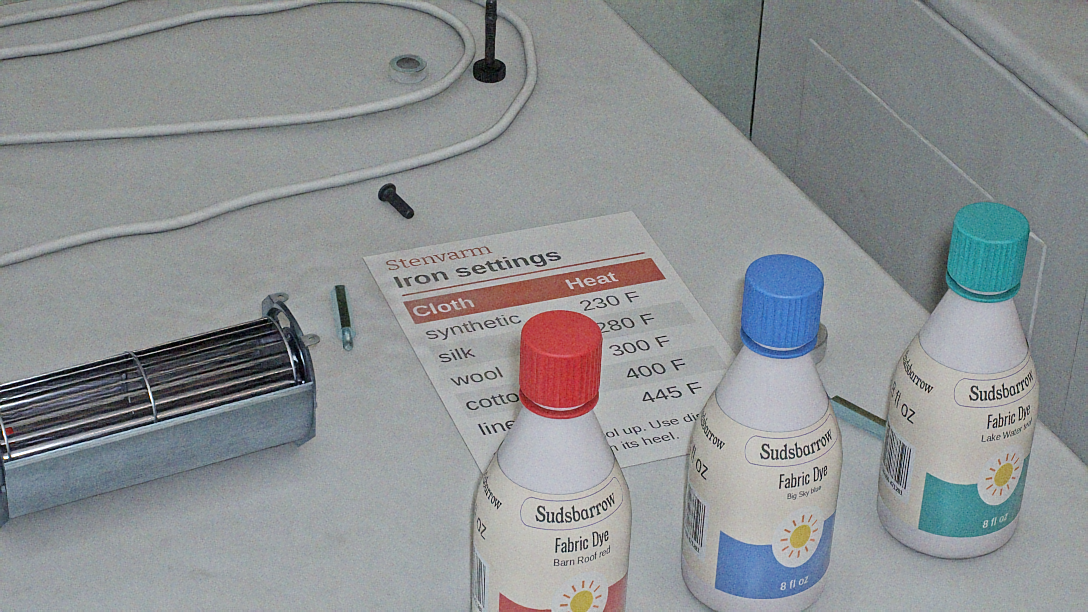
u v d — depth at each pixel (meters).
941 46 1.552
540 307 1.255
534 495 0.995
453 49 1.456
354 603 1.079
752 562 1.057
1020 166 1.506
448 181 1.345
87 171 1.340
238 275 1.269
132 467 1.102
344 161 1.357
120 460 1.096
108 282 1.260
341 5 1.492
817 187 1.721
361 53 1.449
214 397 1.114
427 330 1.236
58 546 1.101
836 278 1.285
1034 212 1.504
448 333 1.235
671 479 1.153
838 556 1.114
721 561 1.063
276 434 1.131
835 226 1.324
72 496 1.100
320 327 1.236
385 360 1.217
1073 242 1.475
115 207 1.314
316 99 1.407
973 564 1.113
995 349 1.065
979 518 1.099
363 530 1.117
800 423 1.031
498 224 1.314
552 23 1.484
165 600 1.076
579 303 1.259
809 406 1.033
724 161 1.370
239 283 1.264
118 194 1.324
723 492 1.044
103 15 1.473
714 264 1.291
